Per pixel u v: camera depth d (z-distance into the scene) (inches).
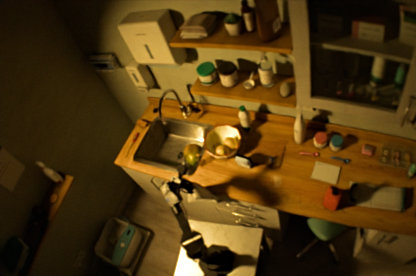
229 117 76.25
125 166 75.93
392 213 50.73
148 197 110.29
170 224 101.53
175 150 82.64
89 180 90.26
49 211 69.58
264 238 68.64
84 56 78.84
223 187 65.20
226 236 65.80
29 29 58.46
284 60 55.28
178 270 63.49
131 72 72.10
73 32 71.67
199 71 59.99
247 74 61.10
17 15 53.62
